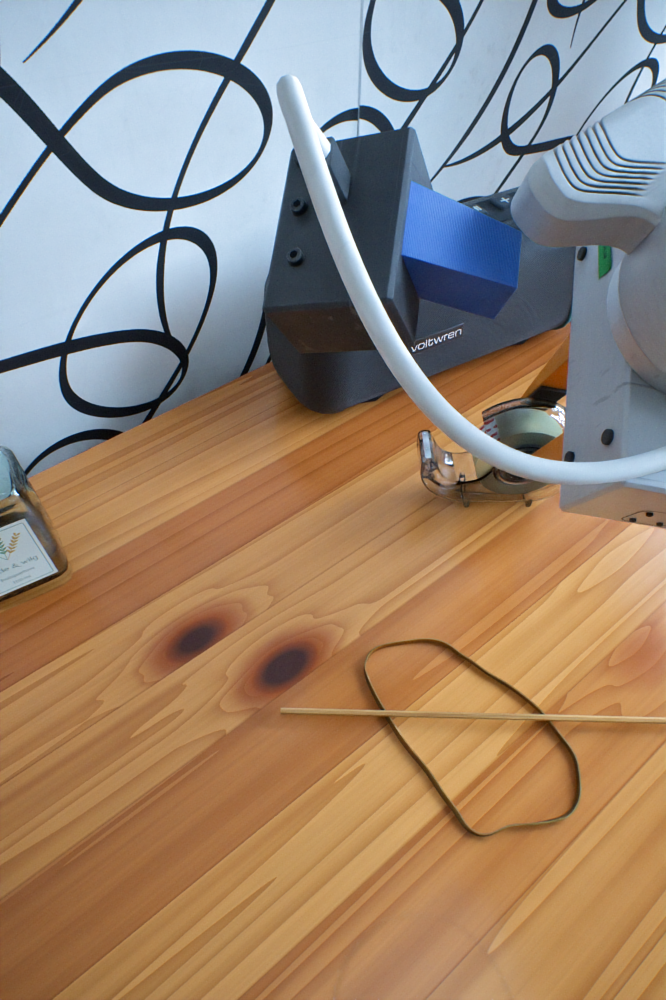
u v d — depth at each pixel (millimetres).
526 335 485
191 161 391
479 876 276
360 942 261
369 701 325
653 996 250
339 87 423
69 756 308
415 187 206
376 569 376
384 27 416
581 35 535
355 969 255
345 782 300
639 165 206
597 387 248
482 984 252
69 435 462
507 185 598
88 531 394
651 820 290
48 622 354
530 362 497
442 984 252
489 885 274
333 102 427
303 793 297
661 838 285
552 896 271
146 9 326
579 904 269
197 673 335
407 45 435
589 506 252
